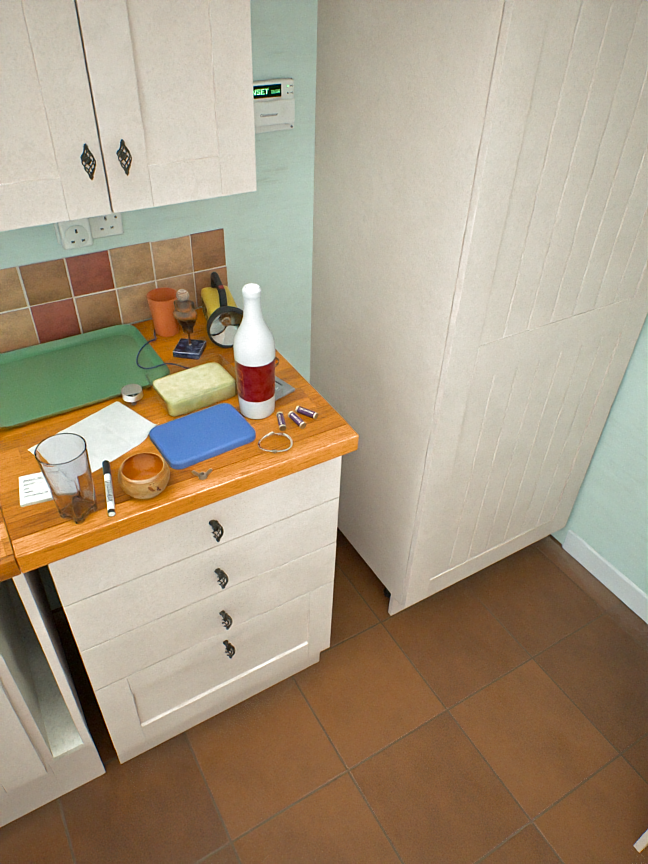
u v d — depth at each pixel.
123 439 1.276
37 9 0.985
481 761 1.728
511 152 1.172
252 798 1.636
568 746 1.768
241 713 1.808
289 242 1.743
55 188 1.138
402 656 1.964
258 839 1.565
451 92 1.168
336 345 1.840
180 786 1.653
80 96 1.079
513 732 1.793
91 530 1.091
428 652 1.977
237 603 1.467
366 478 1.929
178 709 1.587
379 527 1.952
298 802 1.634
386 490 1.842
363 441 1.874
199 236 1.590
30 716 1.342
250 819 1.599
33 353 1.497
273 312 1.845
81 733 1.466
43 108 1.068
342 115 1.480
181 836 1.564
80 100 1.082
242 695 1.816
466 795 1.660
